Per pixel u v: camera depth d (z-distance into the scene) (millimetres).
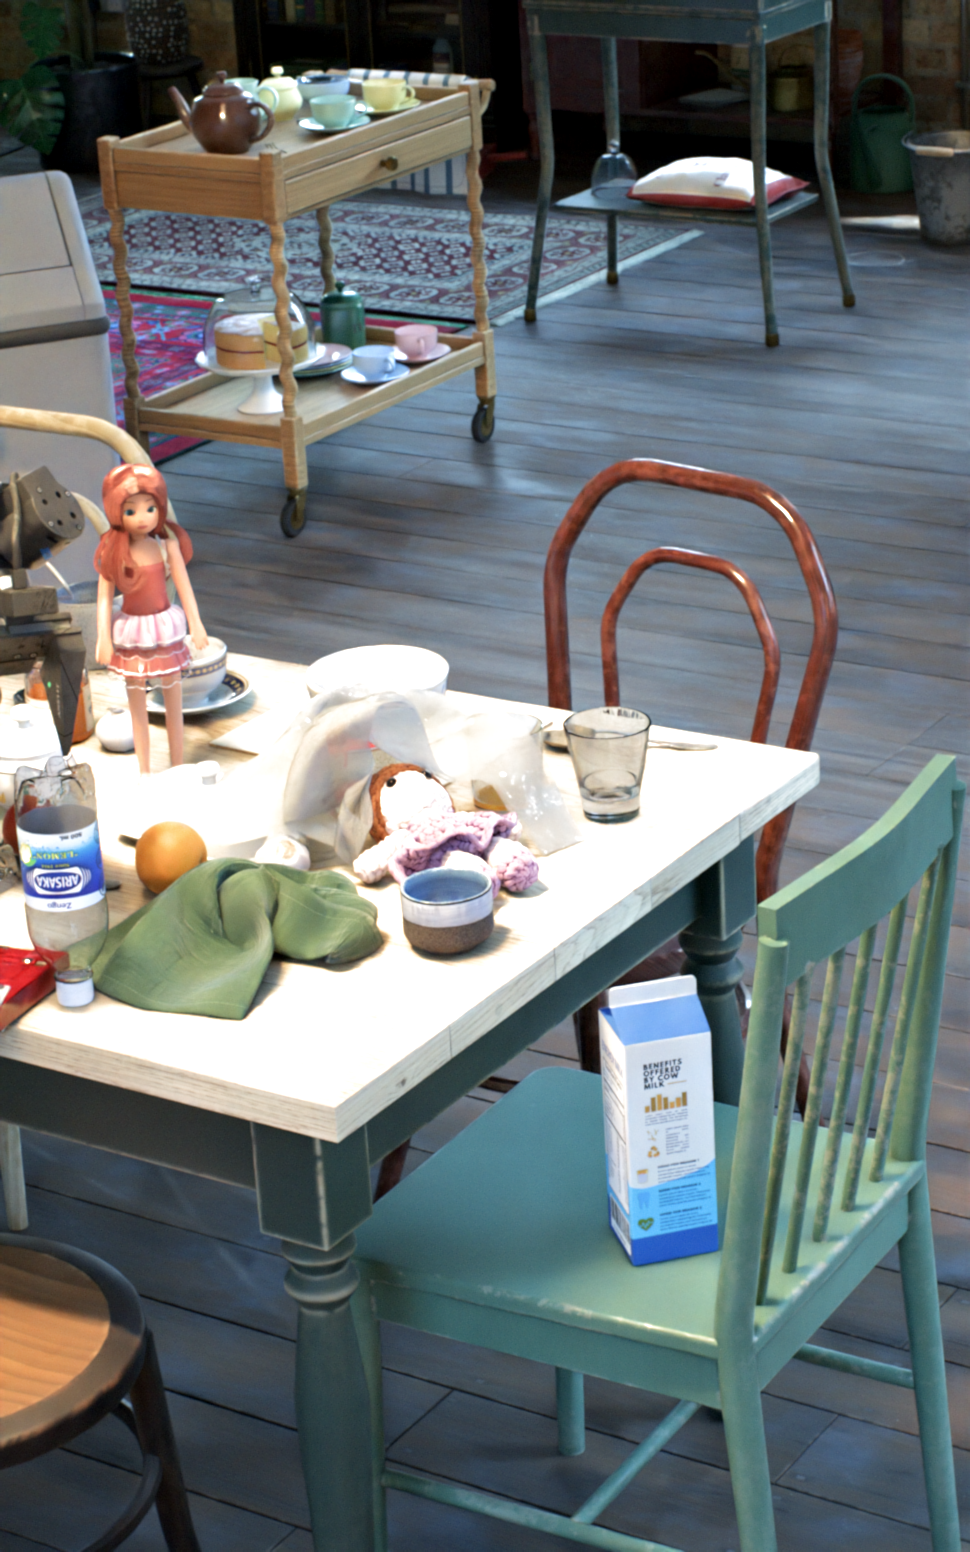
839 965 2983
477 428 7226
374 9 10078
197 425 6788
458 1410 3785
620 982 3776
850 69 9583
